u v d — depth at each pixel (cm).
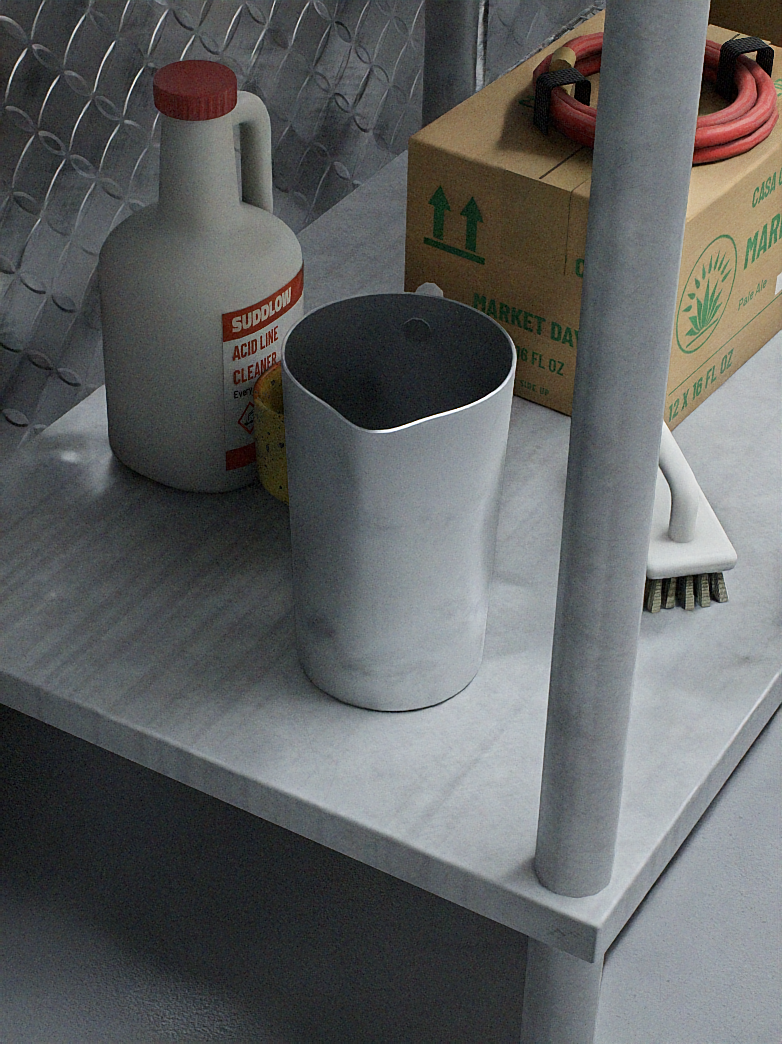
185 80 134.8
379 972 143.4
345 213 175.5
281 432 138.4
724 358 155.8
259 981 142.6
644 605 138.0
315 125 180.0
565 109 148.1
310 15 173.9
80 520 143.5
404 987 142.5
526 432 152.4
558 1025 124.4
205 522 143.7
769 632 136.2
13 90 144.9
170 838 152.4
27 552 140.8
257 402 139.3
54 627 135.1
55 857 150.7
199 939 145.3
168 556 140.8
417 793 124.5
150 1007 140.7
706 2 90.5
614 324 98.3
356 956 144.4
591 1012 124.8
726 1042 139.6
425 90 180.2
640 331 98.4
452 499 121.0
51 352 158.1
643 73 91.3
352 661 127.4
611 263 96.7
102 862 150.5
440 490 120.1
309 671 131.1
